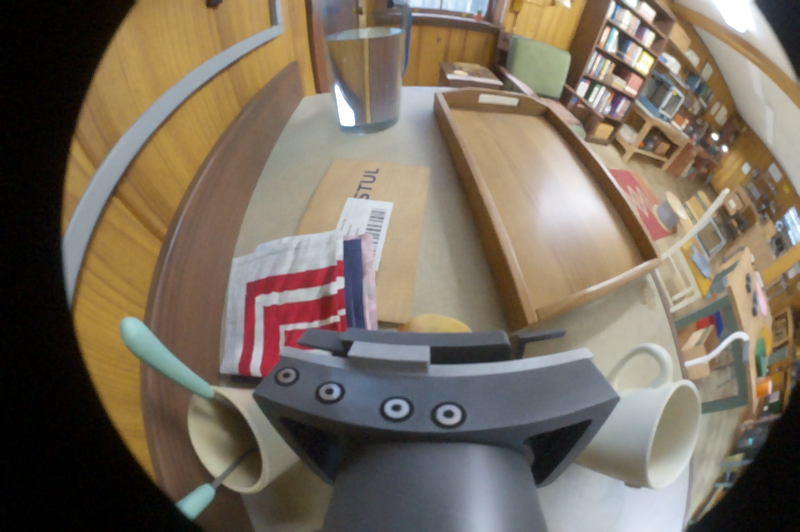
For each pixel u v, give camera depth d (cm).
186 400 5.7
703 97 160.8
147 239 6.8
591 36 124.6
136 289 5.0
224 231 16.0
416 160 28.0
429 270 20.3
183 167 10.8
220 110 14.9
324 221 20.9
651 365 16.2
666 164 245.0
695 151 204.2
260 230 19.6
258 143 22.2
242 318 13.7
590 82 170.3
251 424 5.2
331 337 6.7
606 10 96.1
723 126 223.1
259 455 6.4
